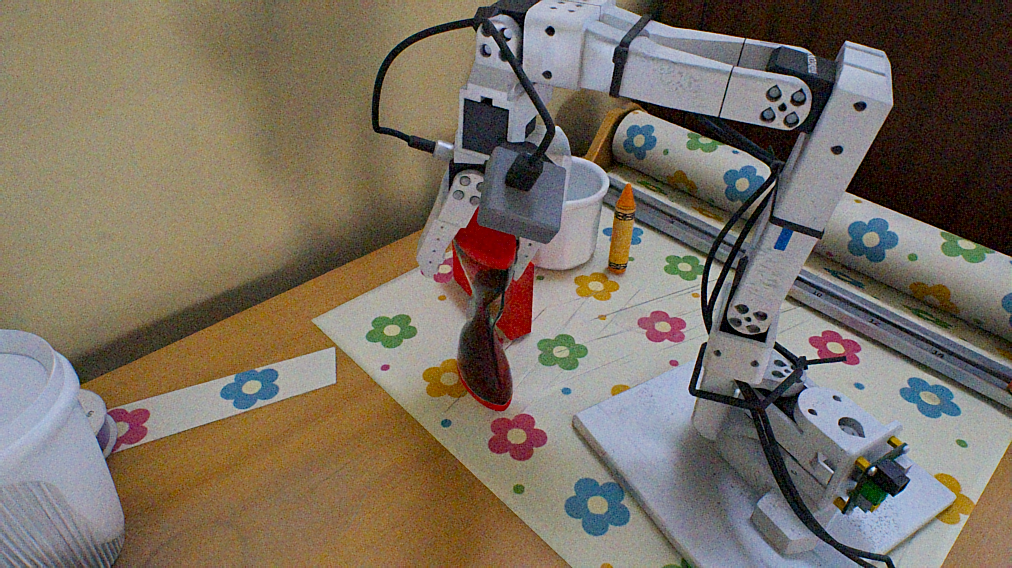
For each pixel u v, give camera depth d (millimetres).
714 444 443
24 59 405
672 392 479
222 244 556
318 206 607
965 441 464
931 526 411
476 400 479
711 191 670
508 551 390
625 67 303
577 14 303
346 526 400
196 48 471
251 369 501
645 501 408
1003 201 602
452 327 544
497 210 292
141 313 534
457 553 389
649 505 405
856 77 270
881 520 401
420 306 564
